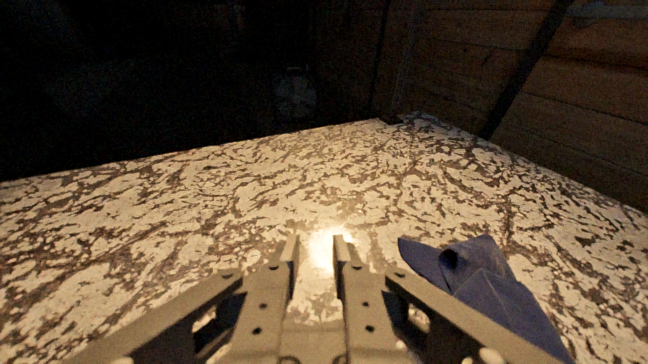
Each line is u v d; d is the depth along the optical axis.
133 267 0.268
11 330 0.210
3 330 0.210
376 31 1.480
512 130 0.850
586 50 0.629
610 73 0.600
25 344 0.202
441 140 0.601
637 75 0.562
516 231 0.346
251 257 0.287
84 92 3.001
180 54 5.790
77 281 0.251
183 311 0.065
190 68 4.494
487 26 0.898
